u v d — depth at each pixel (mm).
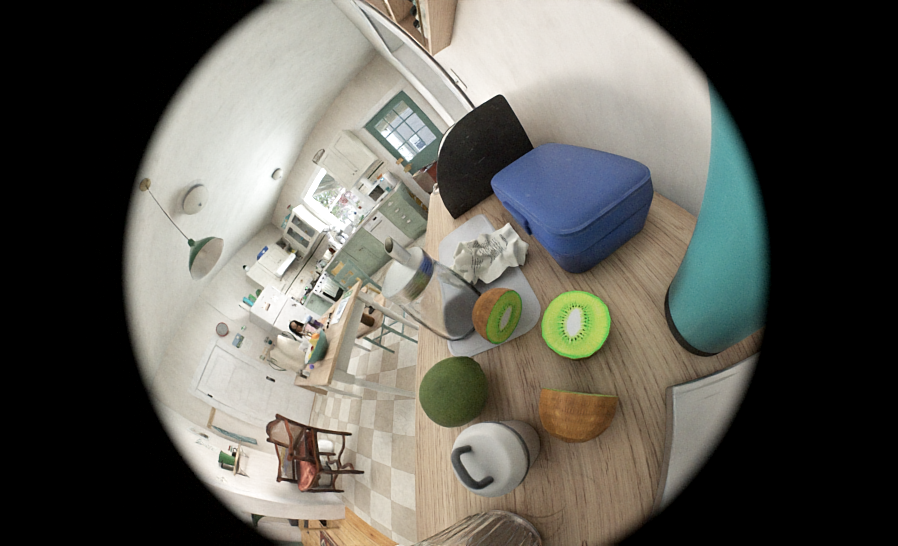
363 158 2225
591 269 149
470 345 195
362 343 2200
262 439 1063
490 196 382
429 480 108
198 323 1045
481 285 242
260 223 2492
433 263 171
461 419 111
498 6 81
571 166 147
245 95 460
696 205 72
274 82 616
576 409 63
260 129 956
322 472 630
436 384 125
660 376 58
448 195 380
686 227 79
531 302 178
